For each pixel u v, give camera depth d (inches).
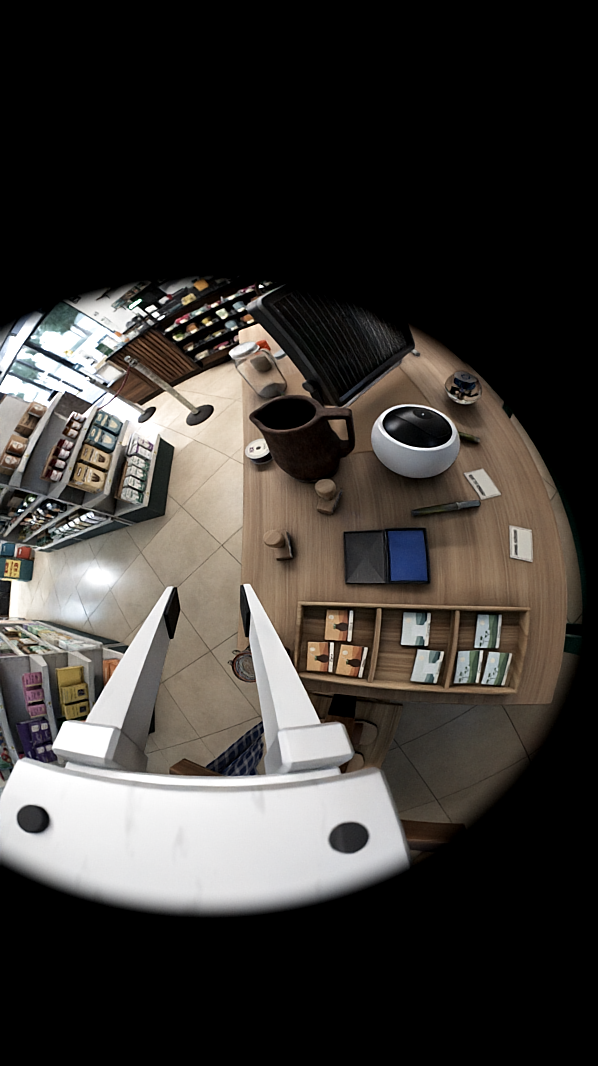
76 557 111.28
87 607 100.46
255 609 4.23
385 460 10.88
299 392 16.37
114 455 57.72
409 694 11.63
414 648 11.68
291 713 2.18
